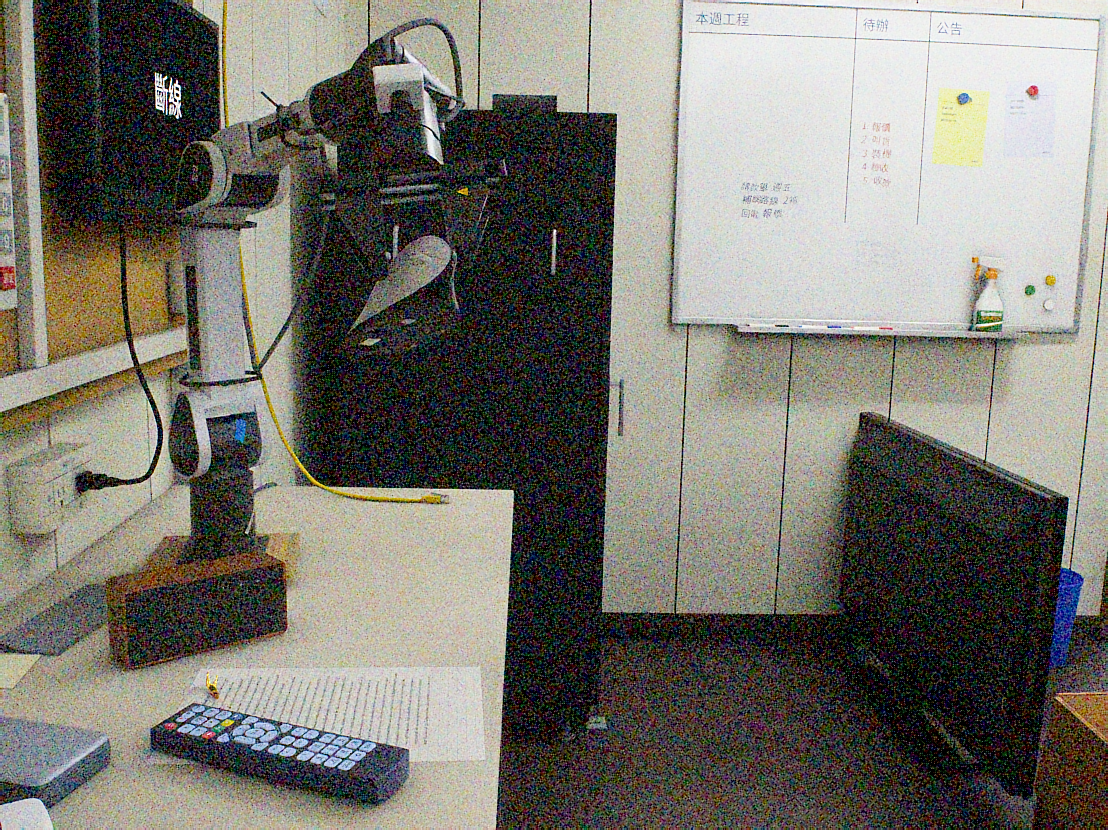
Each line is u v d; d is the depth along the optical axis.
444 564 1.199
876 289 3.022
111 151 1.061
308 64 2.427
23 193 0.971
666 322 3.038
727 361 3.061
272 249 2.129
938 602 2.431
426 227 2.299
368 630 0.994
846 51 2.905
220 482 1.114
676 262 2.993
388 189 0.809
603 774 2.374
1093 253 3.028
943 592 2.406
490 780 0.725
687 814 2.212
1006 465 3.132
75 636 0.949
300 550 1.238
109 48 1.046
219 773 0.723
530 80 2.914
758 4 2.879
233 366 1.121
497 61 2.903
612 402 3.075
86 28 1.004
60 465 1.076
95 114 1.020
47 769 0.674
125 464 1.358
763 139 2.942
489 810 0.686
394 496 1.502
